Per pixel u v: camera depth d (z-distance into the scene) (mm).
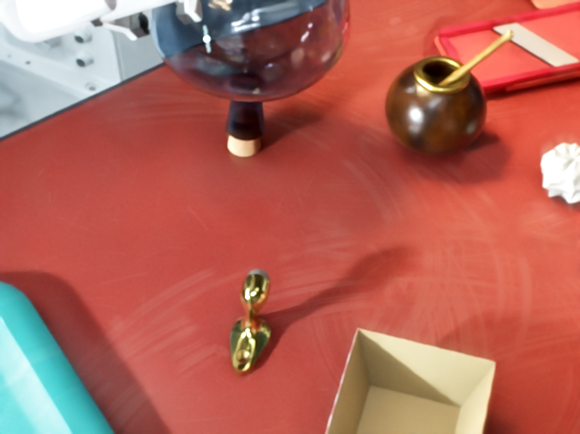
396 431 1063
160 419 1059
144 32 1103
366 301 1154
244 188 1239
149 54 1430
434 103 1220
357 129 1303
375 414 1073
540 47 1377
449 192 1251
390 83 1352
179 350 1107
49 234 1187
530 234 1219
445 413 1078
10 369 1075
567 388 1103
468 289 1170
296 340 1121
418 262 1188
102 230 1194
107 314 1129
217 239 1194
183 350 1107
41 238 1183
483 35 1392
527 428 1074
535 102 1344
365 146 1287
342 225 1214
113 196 1223
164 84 1332
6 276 1151
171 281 1157
